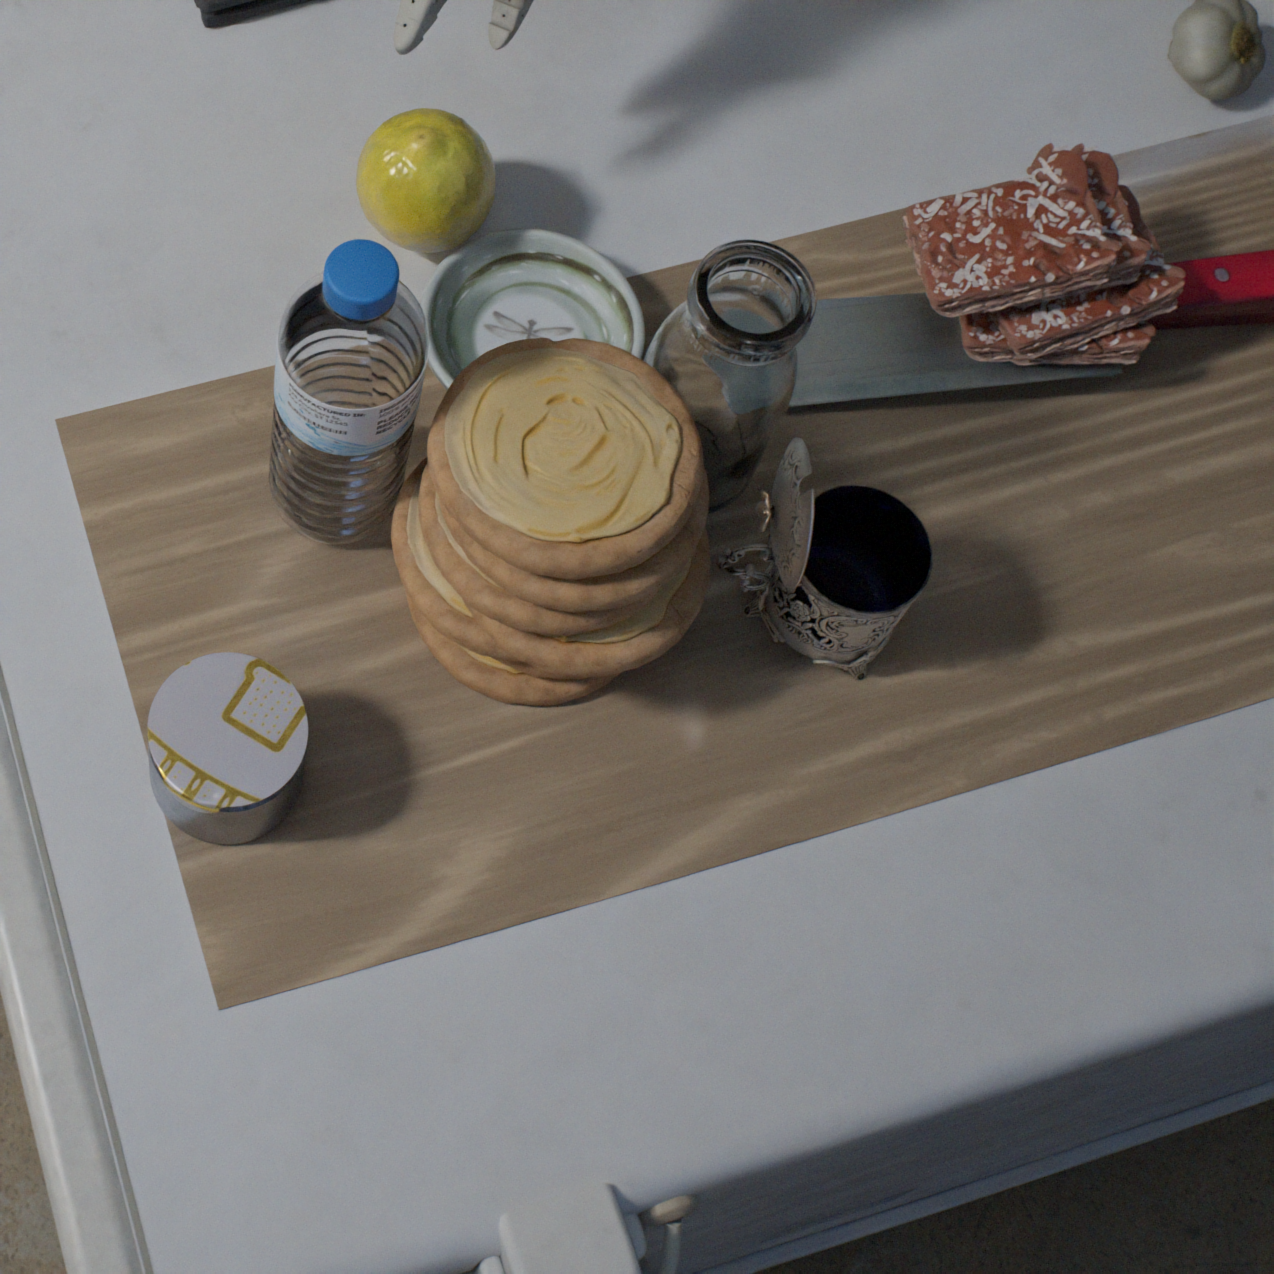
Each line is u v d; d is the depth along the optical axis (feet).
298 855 2.743
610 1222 2.513
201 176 3.259
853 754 2.801
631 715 2.831
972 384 3.011
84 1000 2.656
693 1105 2.588
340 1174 2.553
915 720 2.823
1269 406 3.048
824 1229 4.967
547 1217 2.517
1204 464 3.004
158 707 2.672
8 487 3.006
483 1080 2.606
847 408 3.053
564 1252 2.497
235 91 3.336
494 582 2.636
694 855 2.738
